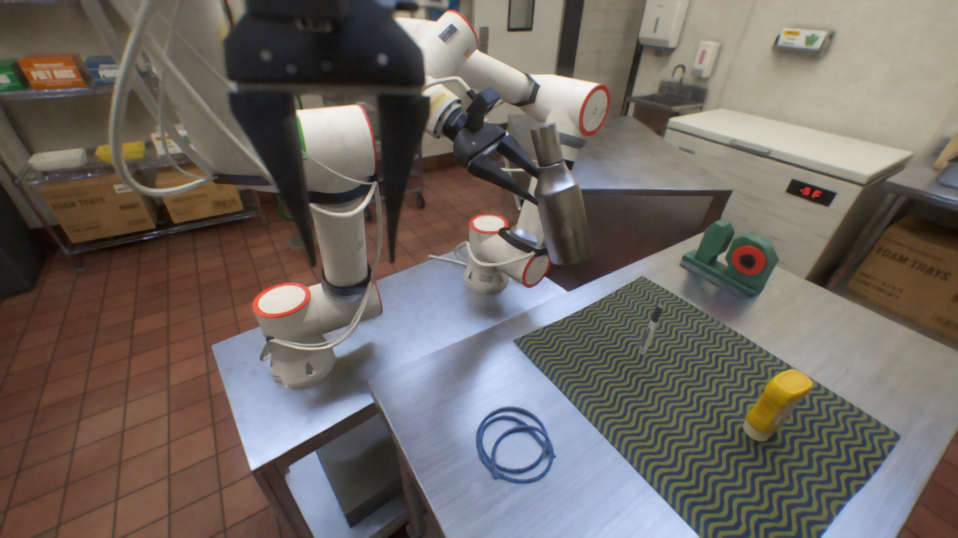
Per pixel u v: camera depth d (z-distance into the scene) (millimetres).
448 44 663
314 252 301
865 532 596
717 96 2944
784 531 592
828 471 670
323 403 887
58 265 2559
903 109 2172
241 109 248
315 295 876
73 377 1849
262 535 1344
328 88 259
